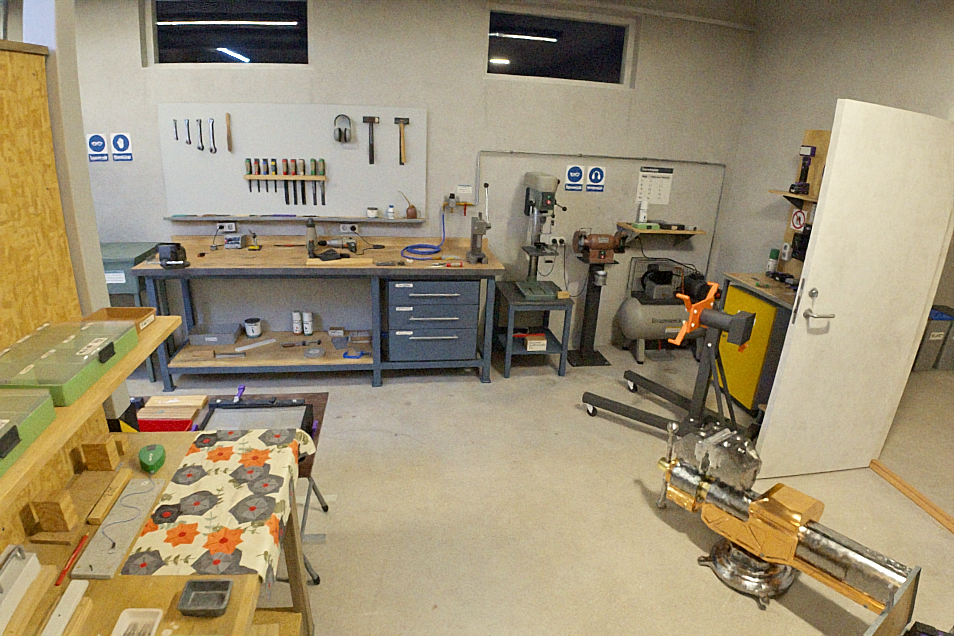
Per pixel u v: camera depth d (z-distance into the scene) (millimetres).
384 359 4133
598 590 2094
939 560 2190
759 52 3844
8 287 1035
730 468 2144
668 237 4384
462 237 4090
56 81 1144
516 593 2067
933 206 2379
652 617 1966
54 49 1117
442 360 3732
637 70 3856
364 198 3834
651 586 2117
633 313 4175
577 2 3595
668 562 2248
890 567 1672
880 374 2700
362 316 4182
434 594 2042
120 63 3253
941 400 3828
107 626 869
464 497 2618
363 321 4198
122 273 3241
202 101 3441
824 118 3254
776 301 3160
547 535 2391
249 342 3832
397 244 3995
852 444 2854
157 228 3680
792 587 2098
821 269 2412
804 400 2680
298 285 4008
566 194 4107
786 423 2717
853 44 2952
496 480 2760
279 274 3247
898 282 2505
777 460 2803
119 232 3639
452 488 2680
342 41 3465
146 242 3638
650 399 3711
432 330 3616
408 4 3450
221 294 3931
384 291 4139
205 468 1354
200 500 1233
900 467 2951
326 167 3713
